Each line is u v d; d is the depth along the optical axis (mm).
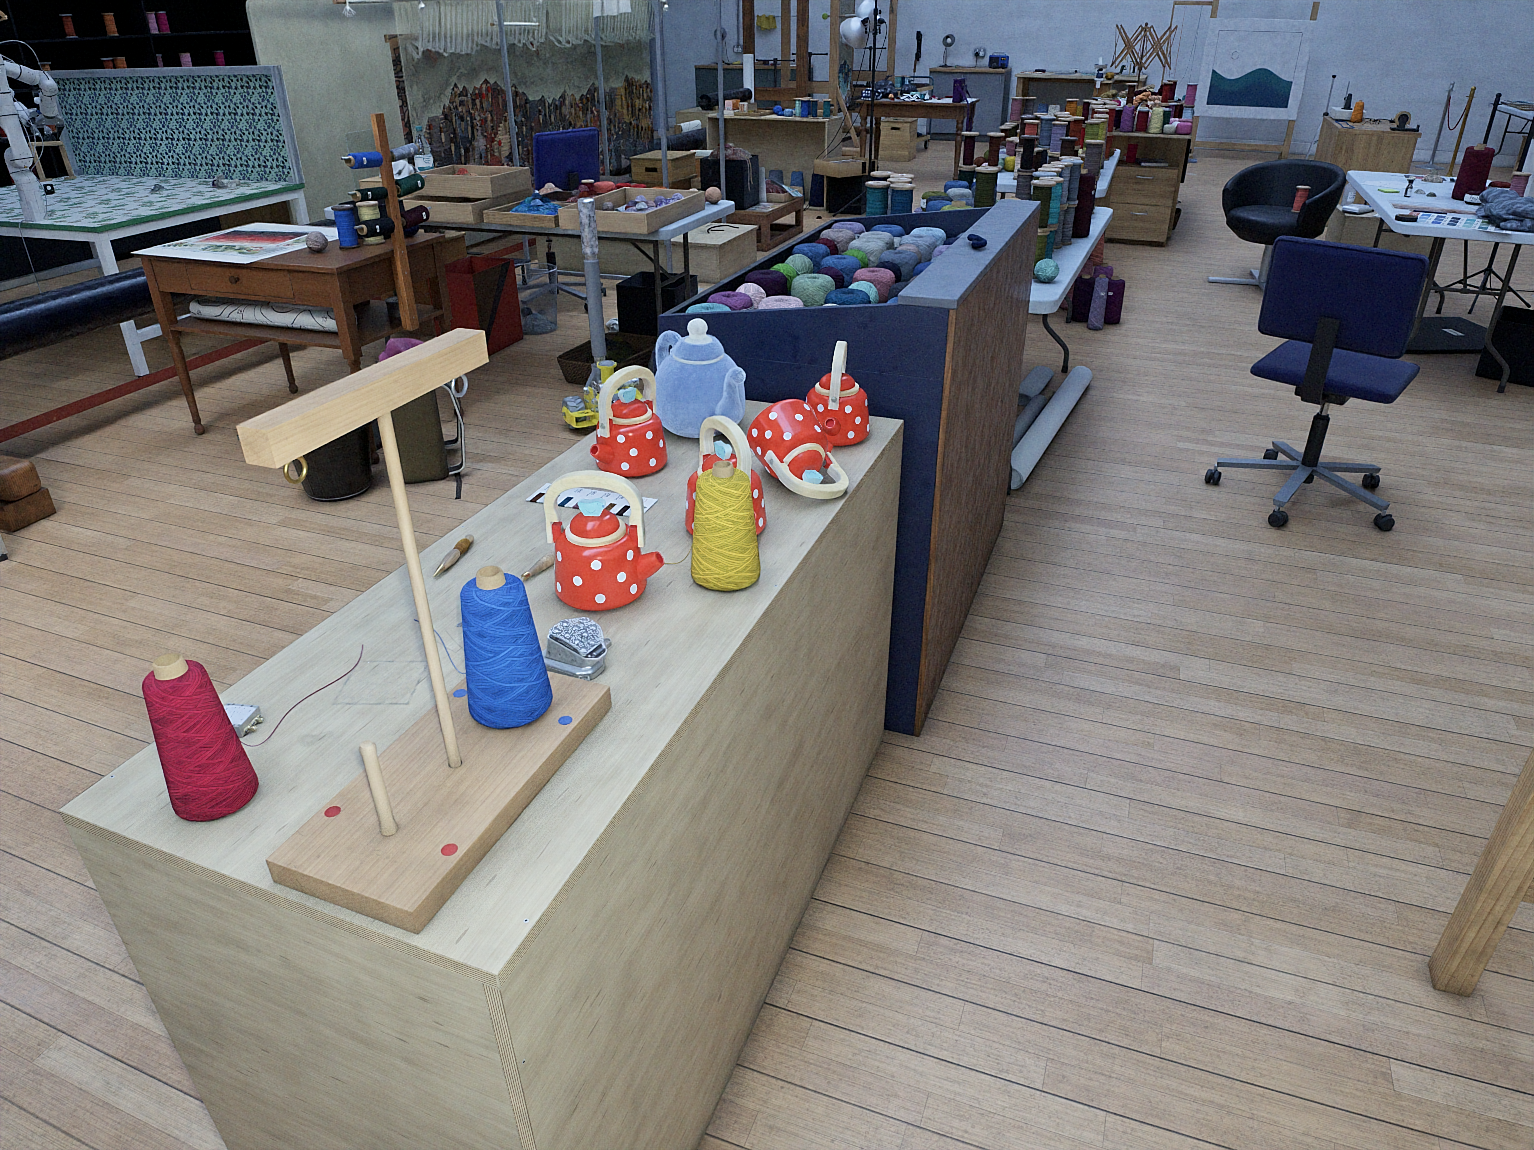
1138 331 5349
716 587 1388
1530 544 3200
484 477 3707
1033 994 1742
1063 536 3264
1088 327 5380
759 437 1669
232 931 991
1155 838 2071
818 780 1822
